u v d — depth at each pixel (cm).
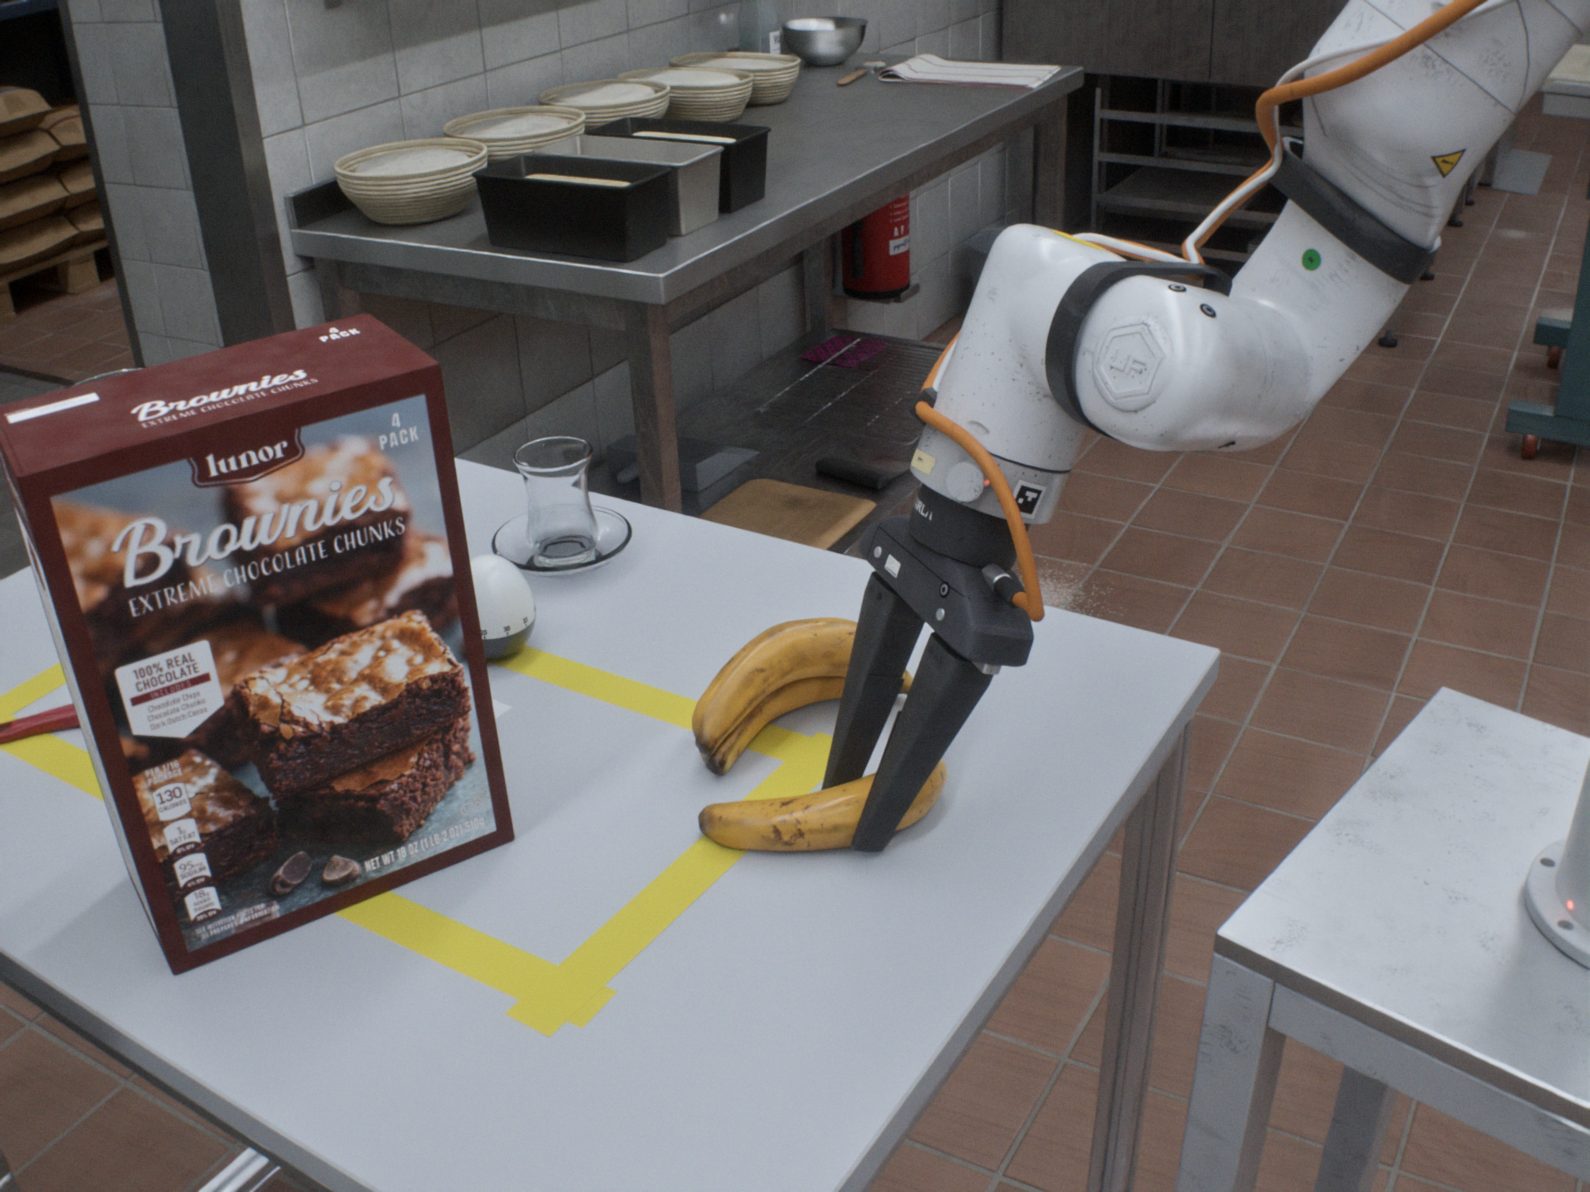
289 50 207.2
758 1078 68.2
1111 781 86.6
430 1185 63.3
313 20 209.7
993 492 72.3
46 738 95.1
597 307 194.6
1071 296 67.0
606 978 74.3
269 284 213.7
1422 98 57.7
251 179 206.6
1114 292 66.1
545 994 73.4
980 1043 189.3
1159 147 468.9
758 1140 65.0
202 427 65.6
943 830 83.5
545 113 240.1
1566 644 263.9
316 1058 70.1
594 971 74.8
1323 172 67.6
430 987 74.2
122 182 370.3
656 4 279.0
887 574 78.9
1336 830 89.2
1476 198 527.5
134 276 384.0
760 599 107.1
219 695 70.9
